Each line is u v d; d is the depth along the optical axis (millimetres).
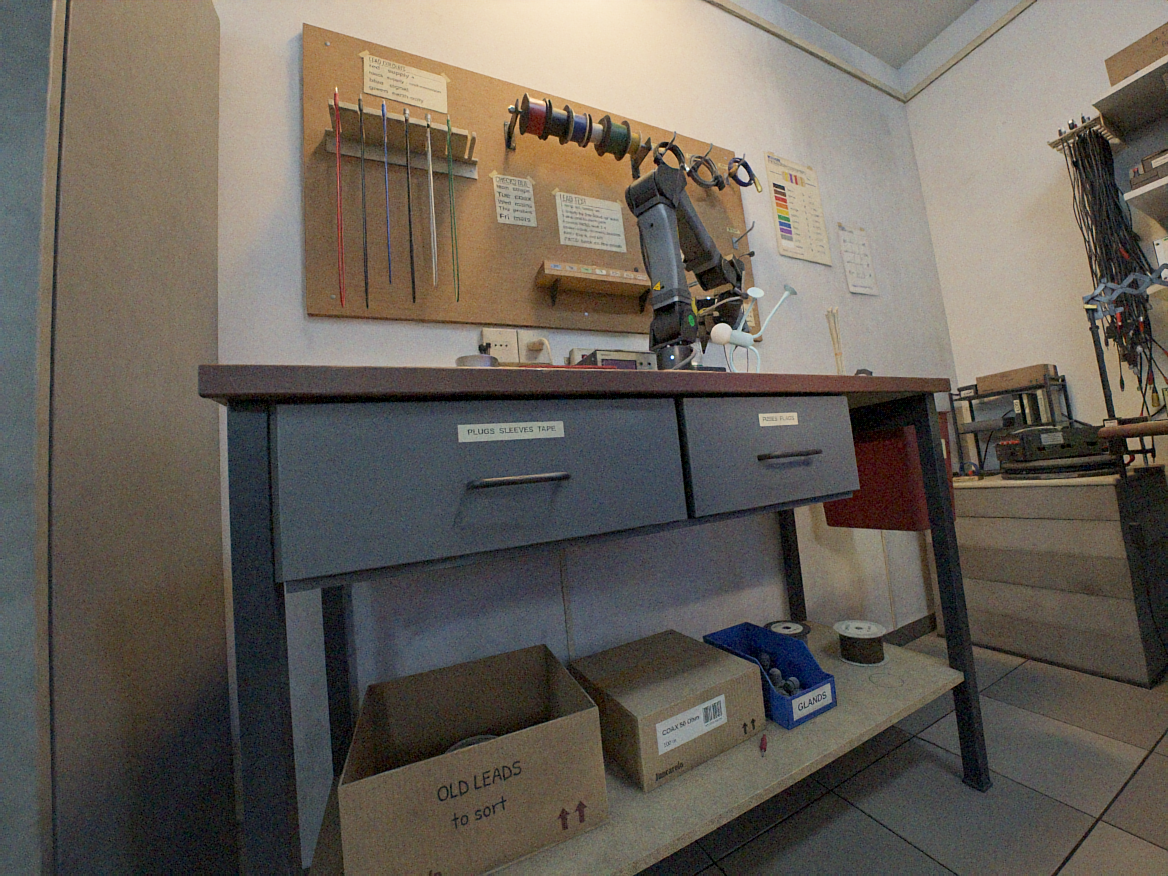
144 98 579
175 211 656
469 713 817
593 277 1091
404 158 991
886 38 1955
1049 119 1636
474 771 544
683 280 788
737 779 664
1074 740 979
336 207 920
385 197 967
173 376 630
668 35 1446
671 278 774
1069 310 1624
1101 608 1210
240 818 742
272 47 916
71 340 430
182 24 695
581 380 545
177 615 598
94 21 480
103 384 475
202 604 674
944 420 1125
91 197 468
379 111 893
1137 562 1190
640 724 664
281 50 923
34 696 362
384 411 458
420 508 462
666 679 782
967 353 1946
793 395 777
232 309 832
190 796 589
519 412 522
